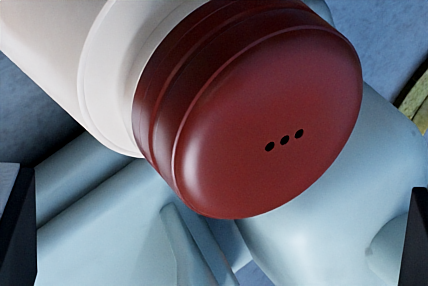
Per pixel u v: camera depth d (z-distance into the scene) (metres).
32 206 0.139
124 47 0.182
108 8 0.180
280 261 0.299
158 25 0.177
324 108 0.180
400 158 0.284
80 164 0.297
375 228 0.294
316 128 0.182
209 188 0.177
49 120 0.299
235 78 0.167
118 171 0.297
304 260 0.289
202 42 0.171
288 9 0.175
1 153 0.296
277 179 0.184
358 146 0.284
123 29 0.181
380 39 0.357
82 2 0.183
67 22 0.185
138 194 0.294
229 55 0.167
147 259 0.312
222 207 0.181
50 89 0.199
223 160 0.174
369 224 0.292
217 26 0.172
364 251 0.298
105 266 0.303
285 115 0.175
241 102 0.169
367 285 0.310
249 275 0.394
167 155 0.173
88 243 0.294
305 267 0.291
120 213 0.294
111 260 0.303
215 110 0.168
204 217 0.321
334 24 0.340
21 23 0.196
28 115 0.294
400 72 0.373
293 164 0.184
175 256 0.292
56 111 0.298
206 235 0.320
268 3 0.175
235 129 0.171
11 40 0.203
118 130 0.194
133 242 0.304
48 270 0.291
